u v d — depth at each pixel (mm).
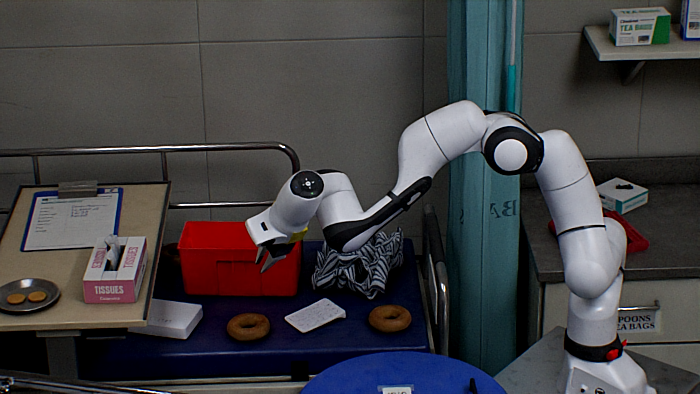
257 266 3585
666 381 3307
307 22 3840
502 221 3723
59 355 3232
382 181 4047
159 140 3971
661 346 3730
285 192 3035
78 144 3968
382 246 3642
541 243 3751
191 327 3465
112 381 3418
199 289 3616
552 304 3670
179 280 3710
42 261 3433
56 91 3900
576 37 3883
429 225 3654
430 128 3035
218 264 3588
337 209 3064
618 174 4044
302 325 3482
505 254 3756
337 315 3507
